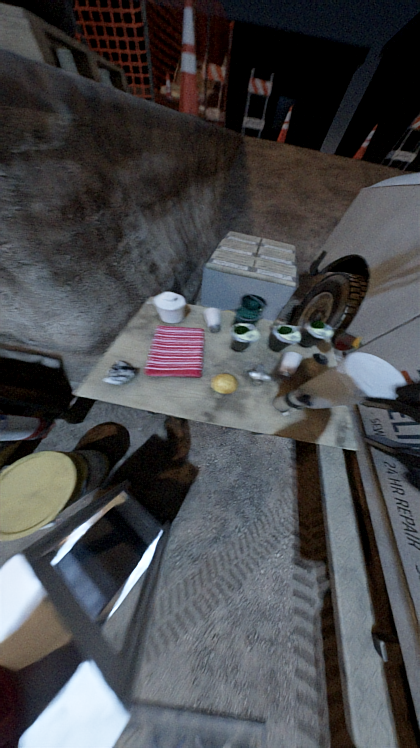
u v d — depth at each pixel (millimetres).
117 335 1017
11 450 839
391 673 638
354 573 541
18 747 221
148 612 397
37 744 226
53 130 584
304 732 549
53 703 245
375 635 462
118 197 940
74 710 243
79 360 980
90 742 231
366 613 493
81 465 701
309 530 874
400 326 637
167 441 1047
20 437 706
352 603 502
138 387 443
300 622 690
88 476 720
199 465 993
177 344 530
